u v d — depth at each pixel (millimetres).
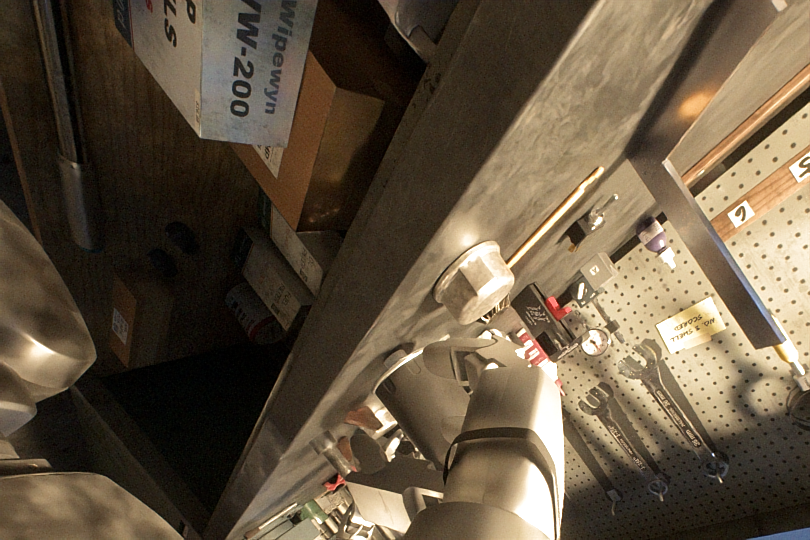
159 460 1088
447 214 197
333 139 653
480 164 177
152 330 981
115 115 624
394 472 160
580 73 160
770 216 633
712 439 844
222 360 1495
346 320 274
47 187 648
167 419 1285
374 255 233
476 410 141
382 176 264
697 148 434
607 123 220
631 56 174
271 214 941
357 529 630
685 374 812
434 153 186
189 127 709
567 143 209
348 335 280
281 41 513
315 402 346
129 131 655
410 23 595
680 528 988
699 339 767
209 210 884
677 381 827
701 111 226
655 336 809
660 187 288
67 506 259
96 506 278
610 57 164
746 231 657
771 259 656
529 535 103
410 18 588
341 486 1342
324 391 330
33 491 247
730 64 199
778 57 328
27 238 374
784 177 479
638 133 268
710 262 293
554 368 909
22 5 473
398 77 721
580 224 363
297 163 695
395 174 201
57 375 364
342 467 460
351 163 726
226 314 1253
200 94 507
